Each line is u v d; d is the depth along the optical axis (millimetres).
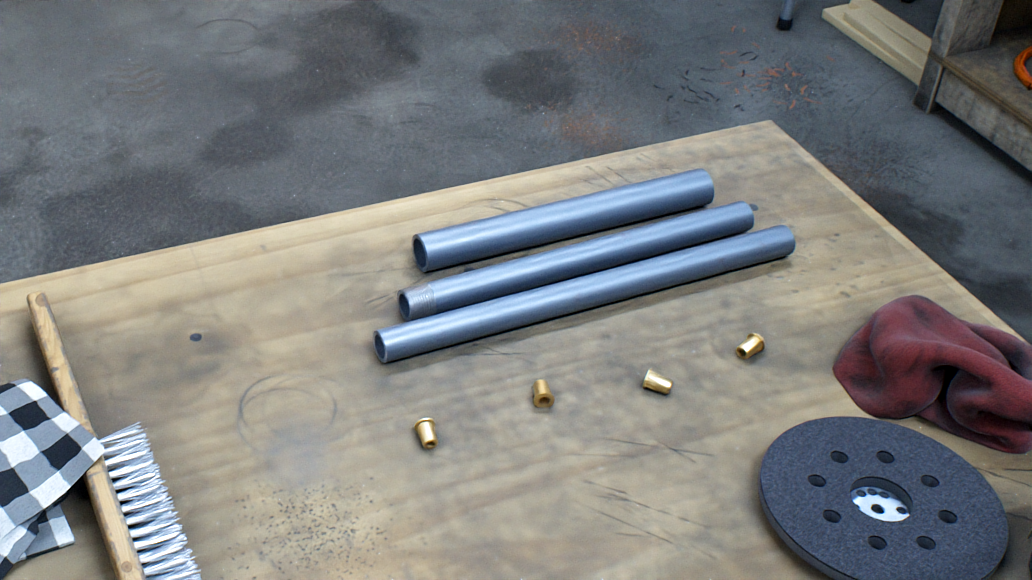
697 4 2859
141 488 790
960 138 2447
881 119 2503
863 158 2411
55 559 783
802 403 856
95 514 802
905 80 2602
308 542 785
